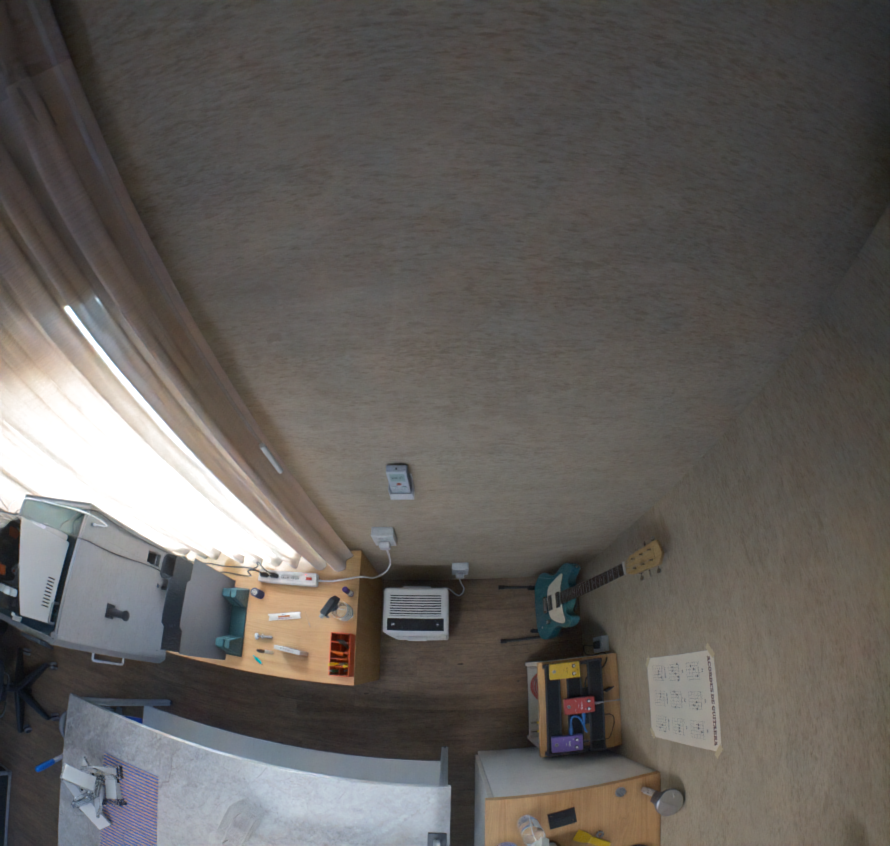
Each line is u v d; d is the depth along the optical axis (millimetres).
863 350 390
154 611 1268
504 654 1810
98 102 244
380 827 832
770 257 417
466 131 340
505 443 870
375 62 273
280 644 1351
